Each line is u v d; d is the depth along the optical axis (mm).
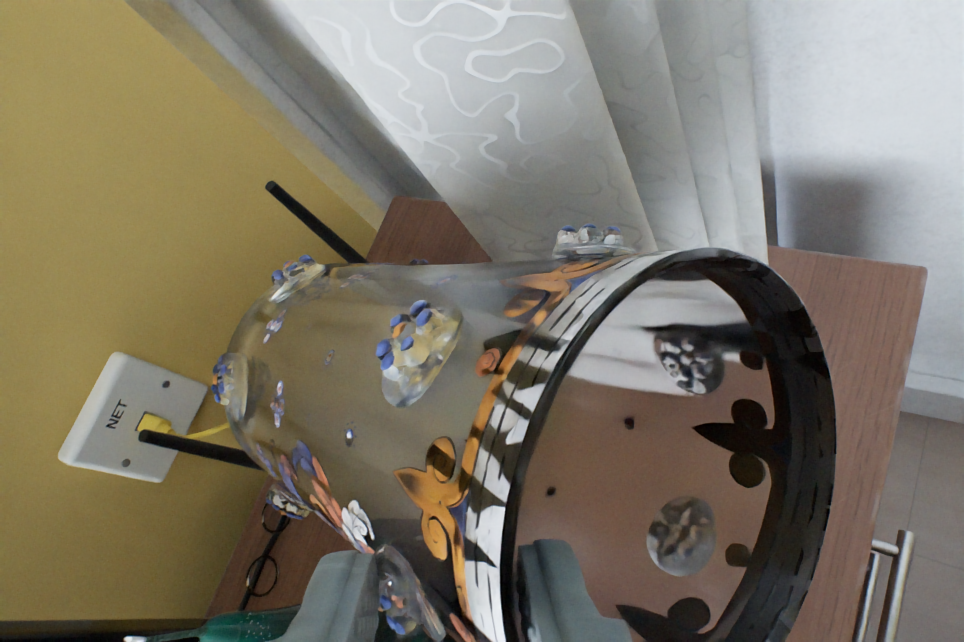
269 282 569
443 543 127
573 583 120
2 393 407
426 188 763
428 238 569
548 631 104
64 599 468
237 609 503
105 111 425
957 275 577
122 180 443
